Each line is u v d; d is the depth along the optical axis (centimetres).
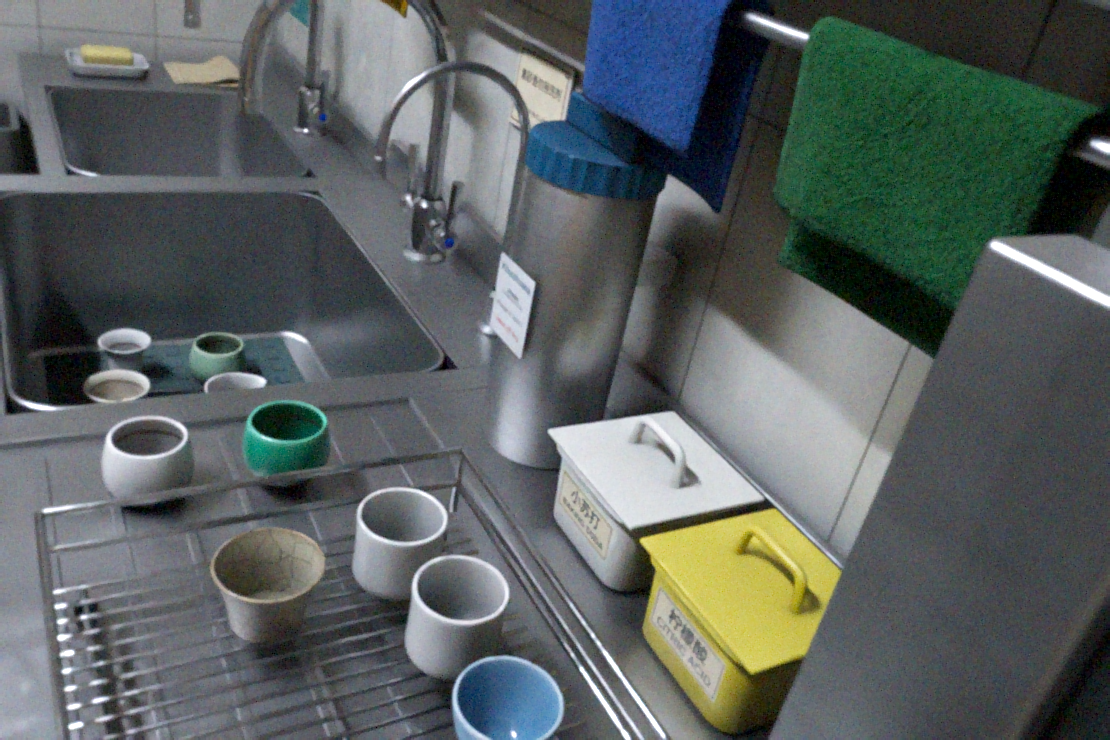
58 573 62.1
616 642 65.4
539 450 80.9
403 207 118.7
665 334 85.6
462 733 49.9
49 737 52.0
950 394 13.0
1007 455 12.4
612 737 59.0
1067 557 11.8
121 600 61.4
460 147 119.9
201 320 131.5
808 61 49.3
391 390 88.8
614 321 76.5
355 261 118.3
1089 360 11.3
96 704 52.1
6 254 113.0
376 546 59.8
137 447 71.9
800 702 16.2
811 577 63.0
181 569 61.9
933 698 13.8
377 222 124.6
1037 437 12.0
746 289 75.6
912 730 14.1
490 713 54.4
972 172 41.7
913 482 13.7
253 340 134.5
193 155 172.6
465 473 79.4
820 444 70.1
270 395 84.3
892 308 50.5
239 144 173.9
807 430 71.2
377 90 143.9
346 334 123.1
